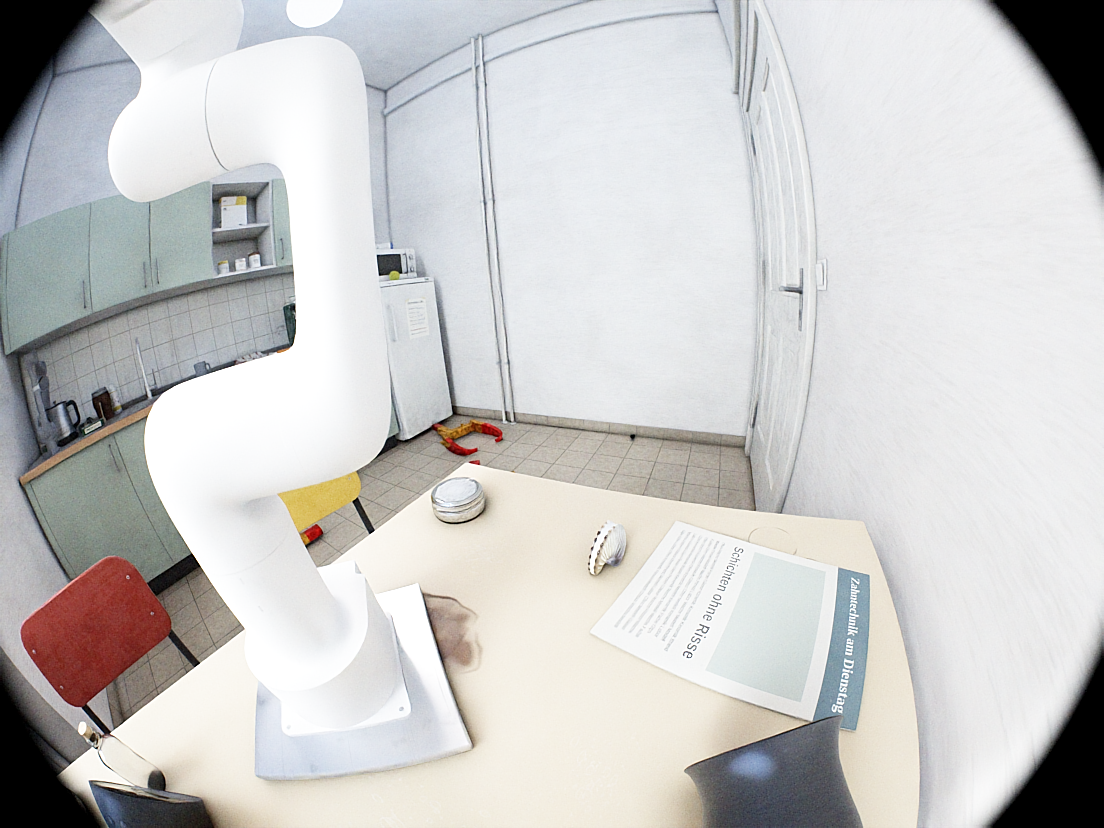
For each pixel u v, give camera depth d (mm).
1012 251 79
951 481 198
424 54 1818
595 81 1633
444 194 2434
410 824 117
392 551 428
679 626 287
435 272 2738
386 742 177
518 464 2199
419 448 2526
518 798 148
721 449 2123
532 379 2680
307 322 138
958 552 159
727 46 1162
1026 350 85
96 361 810
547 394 2667
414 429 2602
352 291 142
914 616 200
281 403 140
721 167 1570
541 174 2064
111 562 231
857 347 500
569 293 2307
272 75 80
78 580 151
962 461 182
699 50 1257
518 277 2429
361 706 187
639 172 1799
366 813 117
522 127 1971
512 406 2801
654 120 1613
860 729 123
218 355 1621
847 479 511
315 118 102
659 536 424
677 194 1757
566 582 369
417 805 134
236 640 247
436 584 373
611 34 1416
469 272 2594
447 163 2317
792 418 964
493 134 2074
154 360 1198
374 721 190
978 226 118
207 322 1511
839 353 601
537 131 1944
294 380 143
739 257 1736
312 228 122
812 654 212
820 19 216
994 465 129
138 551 816
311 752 149
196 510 123
